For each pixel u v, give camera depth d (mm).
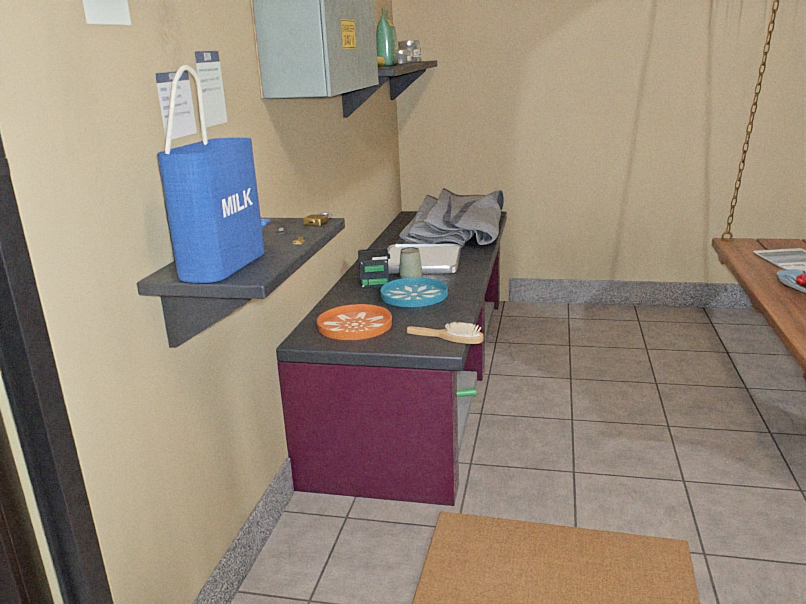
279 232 1478
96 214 1096
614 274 3189
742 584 1567
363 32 1910
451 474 1844
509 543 1709
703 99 2858
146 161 1226
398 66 2352
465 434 2222
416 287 2223
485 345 2865
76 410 1063
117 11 1130
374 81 2041
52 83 992
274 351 1822
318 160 2116
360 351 1780
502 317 3147
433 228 2622
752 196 2948
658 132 2938
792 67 2751
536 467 2032
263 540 1758
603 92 2929
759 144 2872
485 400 2426
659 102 2897
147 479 1259
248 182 1249
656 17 2790
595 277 3212
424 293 2166
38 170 970
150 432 1264
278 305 1840
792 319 1896
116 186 1144
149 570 1274
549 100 2986
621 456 2065
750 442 2104
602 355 2724
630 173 3020
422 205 2953
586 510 1837
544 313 3169
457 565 1645
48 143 987
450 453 1822
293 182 1919
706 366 2594
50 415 1008
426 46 3016
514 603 1526
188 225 1142
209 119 1441
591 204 3101
